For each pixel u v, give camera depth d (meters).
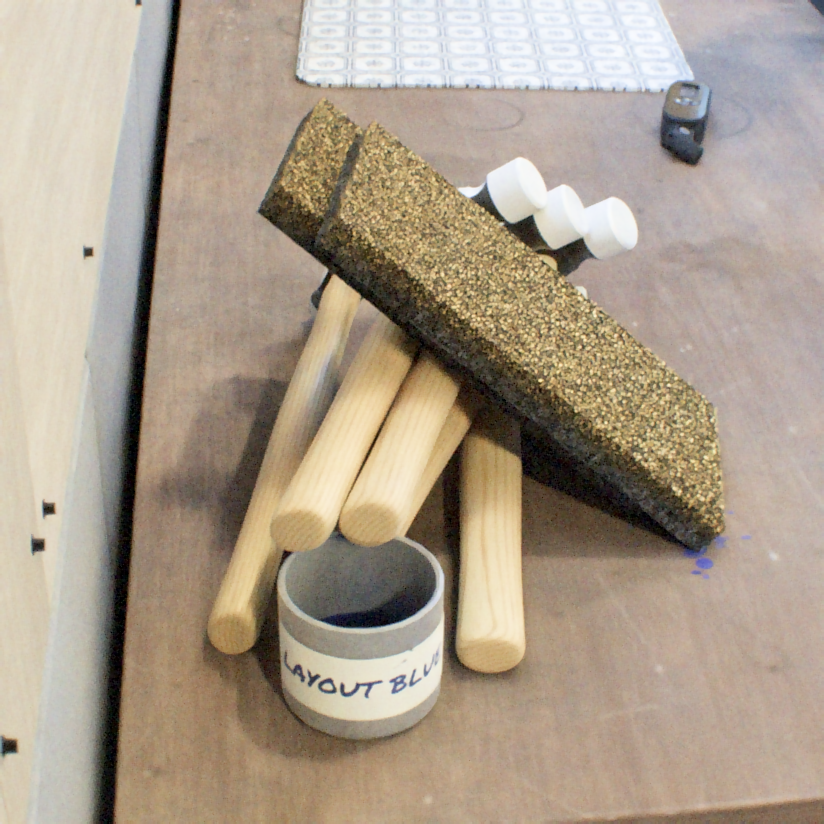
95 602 0.750
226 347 1.004
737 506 0.872
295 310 1.043
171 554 0.831
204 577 0.816
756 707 0.739
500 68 1.394
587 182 1.211
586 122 1.307
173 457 0.904
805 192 1.207
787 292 1.073
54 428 0.636
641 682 0.754
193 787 0.694
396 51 1.425
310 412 0.866
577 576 0.821
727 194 1.200
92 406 0.774
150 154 1.249
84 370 0.759
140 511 0.862
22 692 0.522
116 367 0.916
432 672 0.722
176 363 0.988
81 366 0.738
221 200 1.177
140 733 0.721
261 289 1.066
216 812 0.682
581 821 0.682
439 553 0.836
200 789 0.693
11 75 0.541
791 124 1.318
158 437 0.920
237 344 1.007
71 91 0.719
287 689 0.730
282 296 1.058
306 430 0.855
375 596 0.763
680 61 1.421
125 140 1.014
